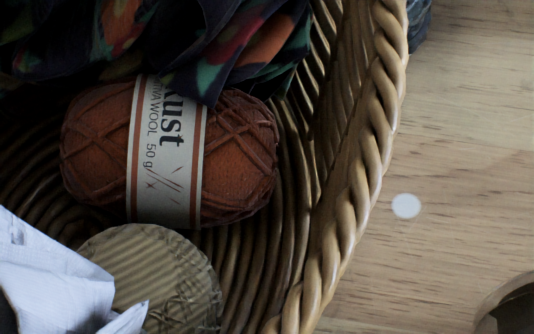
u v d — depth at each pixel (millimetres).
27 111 784
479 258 754
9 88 735
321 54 749
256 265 744
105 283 573
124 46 709
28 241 586
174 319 660
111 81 739
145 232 680
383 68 630
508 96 805
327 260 579
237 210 724
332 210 701
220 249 750
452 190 775
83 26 717
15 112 785
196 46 709
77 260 593
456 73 814
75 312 555
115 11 705
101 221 761
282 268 743
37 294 535
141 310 568
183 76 708
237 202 720
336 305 742
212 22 683
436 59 819
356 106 689
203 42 691
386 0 646
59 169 776
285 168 775
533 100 804
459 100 805
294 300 571
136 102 712
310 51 767
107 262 669
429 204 771
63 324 549
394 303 742
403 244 759
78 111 720
